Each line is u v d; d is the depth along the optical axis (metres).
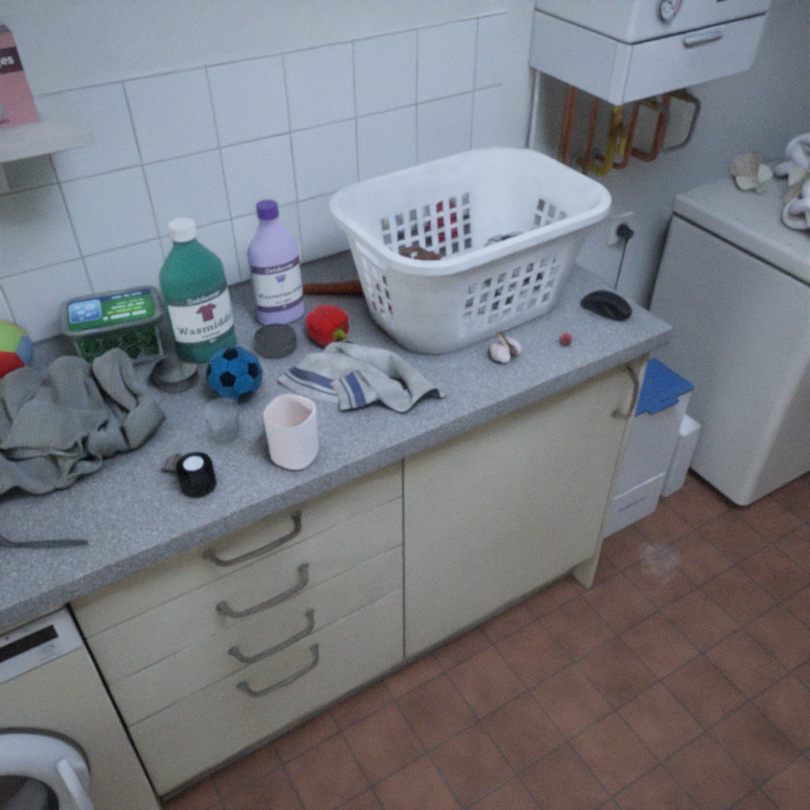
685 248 2.215
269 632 1.518
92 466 1.271
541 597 2.183
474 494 1.626
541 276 1.698
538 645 2.070
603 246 2.317
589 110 1.985
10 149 1.168
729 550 2.309
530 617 2.134
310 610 1.544
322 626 1.604
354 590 1.592
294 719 1.754
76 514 1.217
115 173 1.451
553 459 1.713
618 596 2.186
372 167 1.734
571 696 1.963
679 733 1.893
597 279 1.731
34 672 1.231
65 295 1.532
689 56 1.639
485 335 1.553
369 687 1.980
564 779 1.811
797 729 1.903
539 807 1.765
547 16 1.700
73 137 1.203
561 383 1.493
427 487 1.524
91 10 1.292
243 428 1.365
